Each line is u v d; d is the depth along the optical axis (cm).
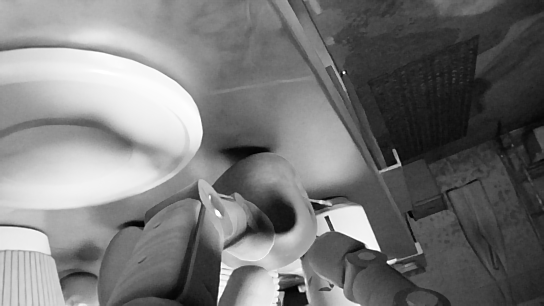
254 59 14.7
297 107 18.9
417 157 345.1
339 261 15.1
